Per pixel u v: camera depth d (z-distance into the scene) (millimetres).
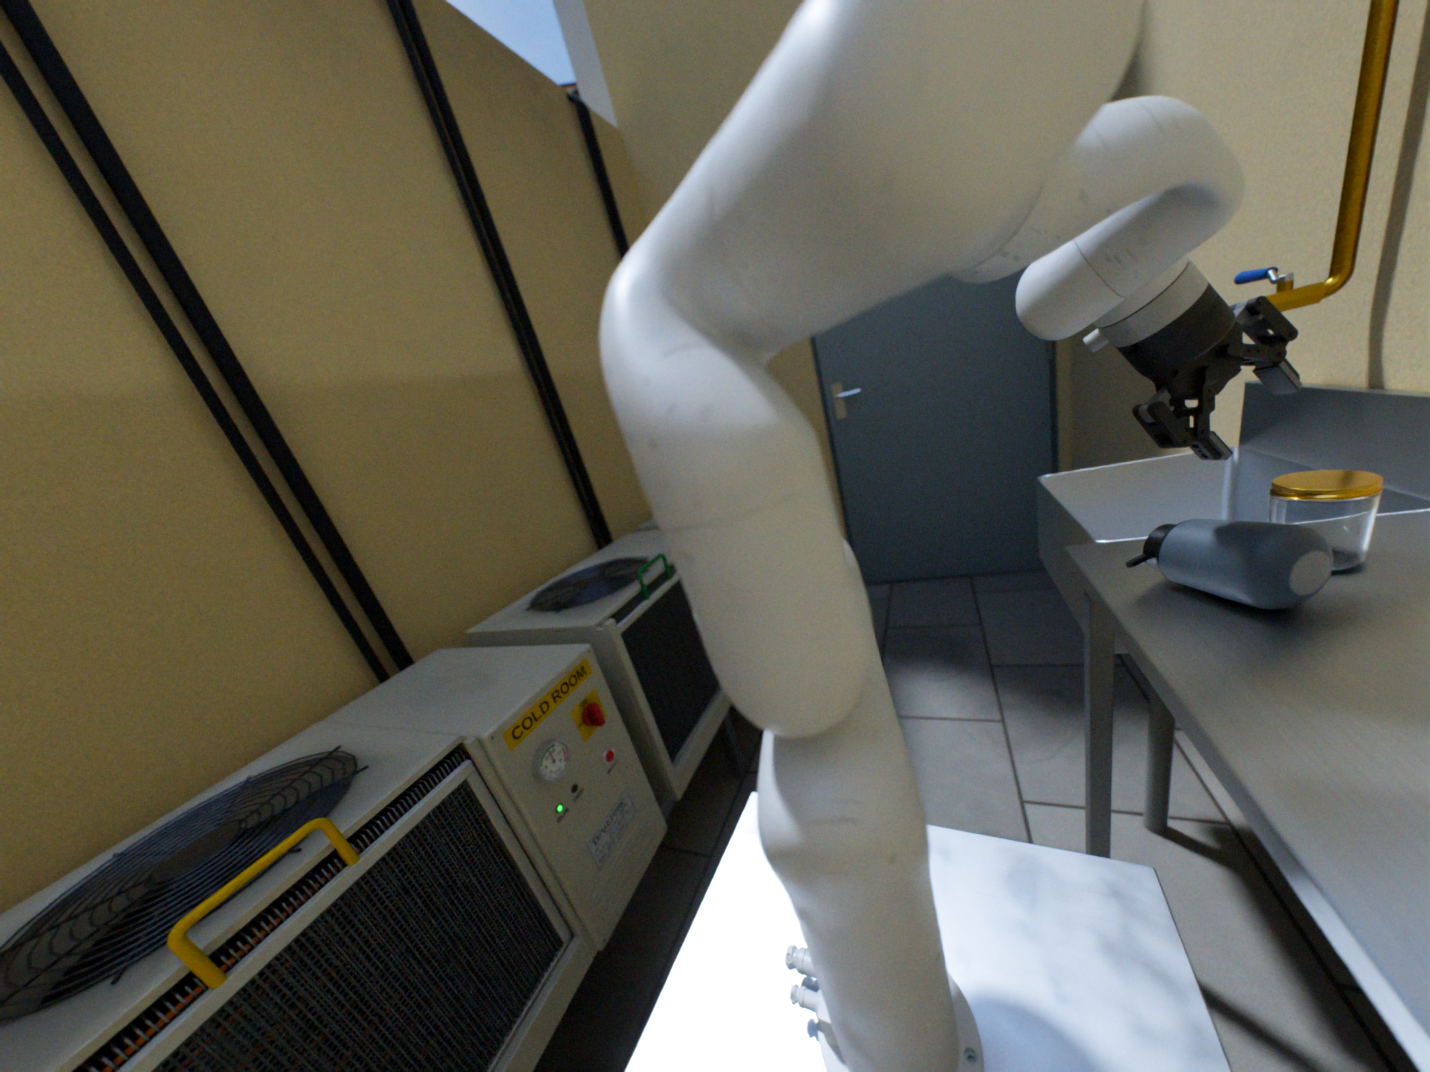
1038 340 1864
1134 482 952
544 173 1636
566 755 758
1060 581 891
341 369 999
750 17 1785
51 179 684
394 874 561
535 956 723
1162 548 502
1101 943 377
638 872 907
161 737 722
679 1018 405
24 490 636
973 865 459
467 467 1245
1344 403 640
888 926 246
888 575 2509
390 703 835
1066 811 1111
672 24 1881
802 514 184
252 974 442
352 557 945
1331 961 765
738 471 171
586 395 1714
